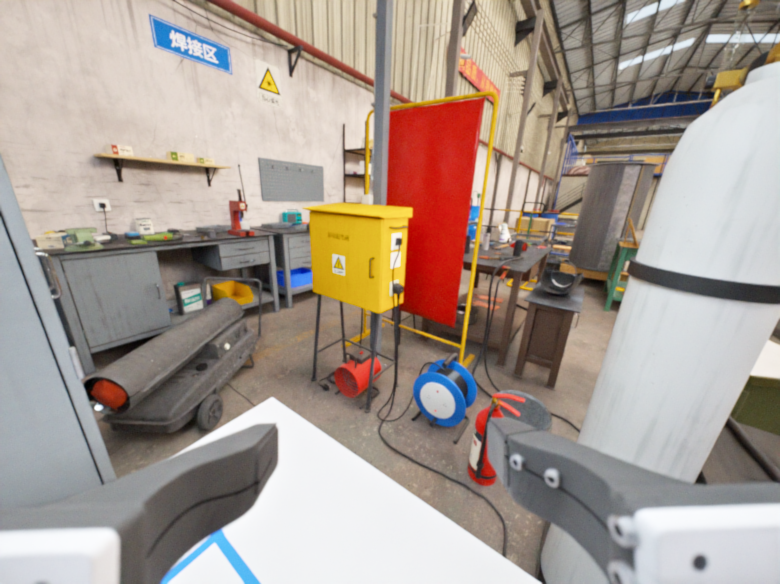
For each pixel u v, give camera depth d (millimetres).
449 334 2684
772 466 647
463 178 1743
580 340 2693
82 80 2015
